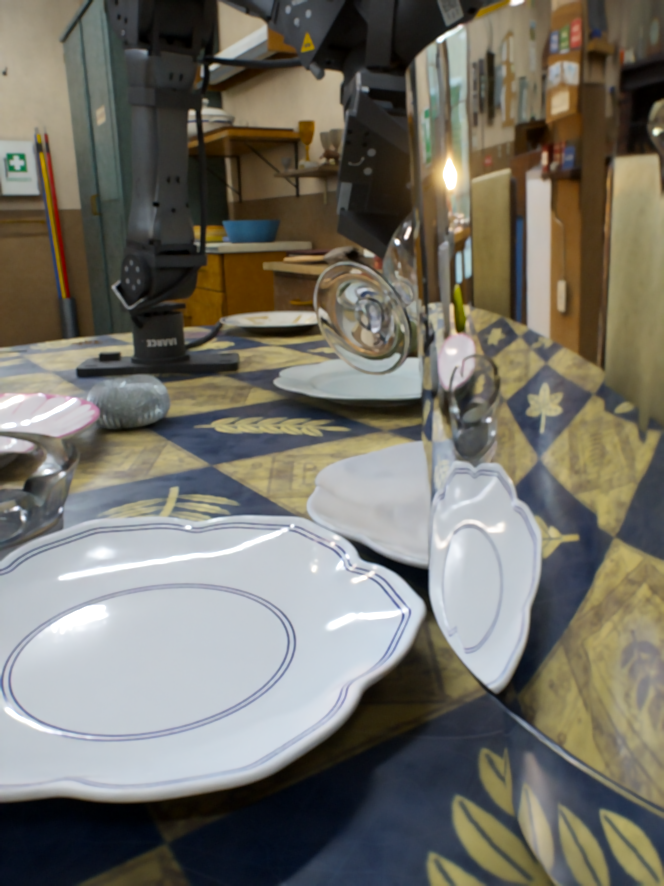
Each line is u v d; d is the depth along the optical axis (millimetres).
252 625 309
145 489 493
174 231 836
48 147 4706
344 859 202
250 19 3351
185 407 716
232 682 271
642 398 109
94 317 4835
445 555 170
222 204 3920
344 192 566
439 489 169
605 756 131
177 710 256
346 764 238
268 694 263
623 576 119
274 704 255
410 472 474
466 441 149
